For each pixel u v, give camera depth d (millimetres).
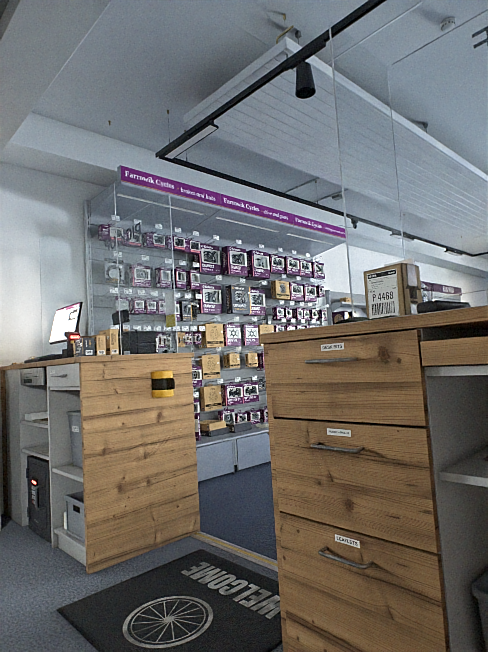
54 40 1906
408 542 960
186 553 2278
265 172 4452
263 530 2523
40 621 1732
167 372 2413
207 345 4199
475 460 1025
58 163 3421
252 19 2454
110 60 2708
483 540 1077
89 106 3164
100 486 2188
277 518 1250
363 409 1042
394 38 2671
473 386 1127
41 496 2635
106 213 3735
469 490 1049
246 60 2784
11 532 2746
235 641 1523
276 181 4693
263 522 2648
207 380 4395
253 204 4290
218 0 2312
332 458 1105
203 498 3200
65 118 3294
